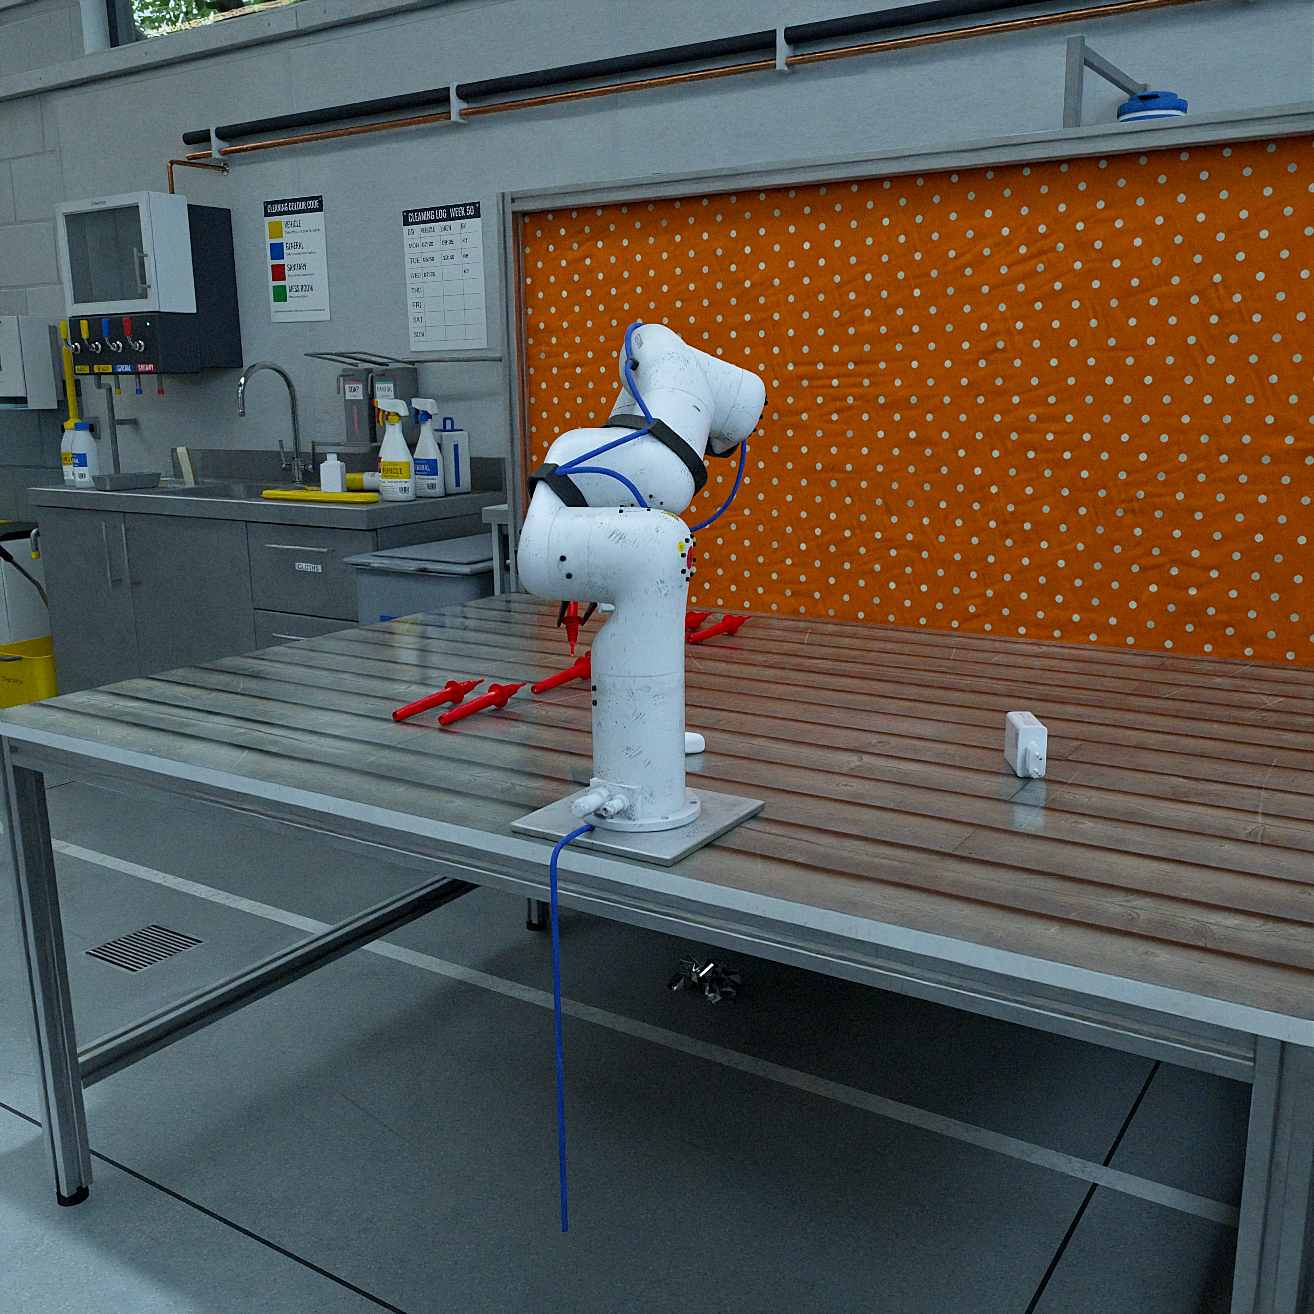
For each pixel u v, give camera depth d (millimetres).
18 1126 2171
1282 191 1884
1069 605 2168
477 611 2547
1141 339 2027
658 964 2735
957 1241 1852
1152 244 1992
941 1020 2483
